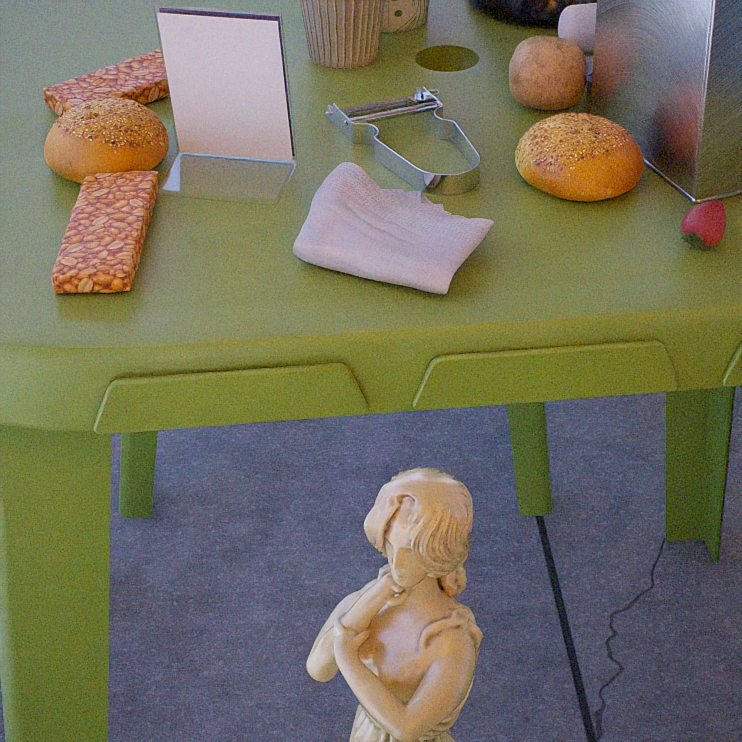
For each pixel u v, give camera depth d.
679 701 1.796
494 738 1.757
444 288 1.031
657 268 1.062
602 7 1.167
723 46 1.070
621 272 1.059
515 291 1.044
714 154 1.107
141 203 1.095
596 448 2.138
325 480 2.091
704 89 1.082
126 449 2.002
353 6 1.256
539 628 1.884
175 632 1.884
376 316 1.021
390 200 1.091
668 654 1.851
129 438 1.994
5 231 1.103
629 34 1.145
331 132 1.207
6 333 1.010
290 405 1.016
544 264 1.066
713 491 1.937
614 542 1.997
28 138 1.203
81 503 1.088
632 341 1.025
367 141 1.191
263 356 1.006
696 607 1.909
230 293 1.043
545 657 1.849
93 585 1.118
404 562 0.773
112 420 1.008
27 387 1.010
